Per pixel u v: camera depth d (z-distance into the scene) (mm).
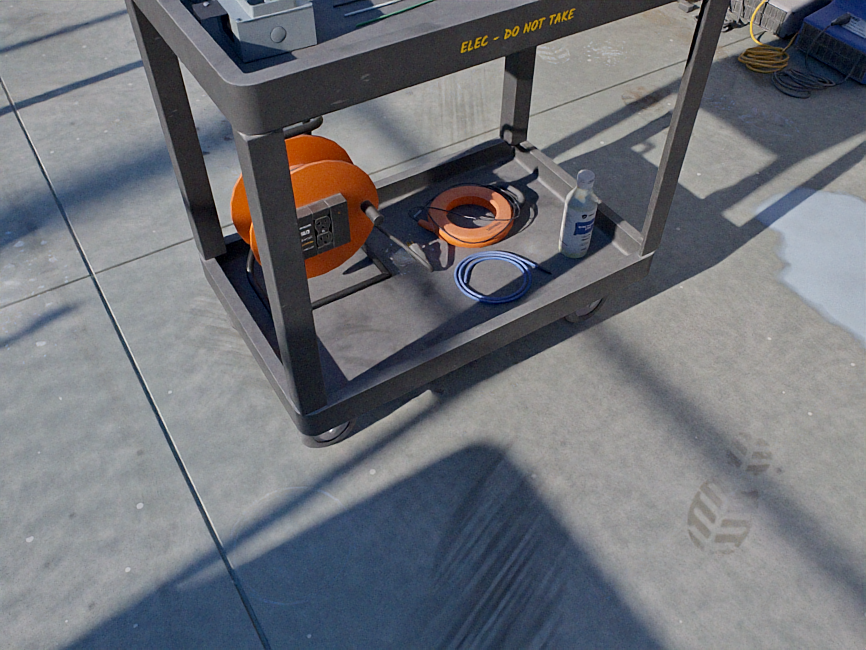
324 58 920
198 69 973
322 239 1492
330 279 1642
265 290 1619
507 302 1594
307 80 915
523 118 1841
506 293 1615
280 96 910
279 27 1000
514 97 1784
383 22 1086
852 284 1866
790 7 2585
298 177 1402
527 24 1042
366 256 1690
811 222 2024
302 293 1145
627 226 1684
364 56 937
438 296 1609
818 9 2650
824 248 1958
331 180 1448
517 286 1629
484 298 1599
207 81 957
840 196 2105
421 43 969
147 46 1261
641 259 1614
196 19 1090
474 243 1686
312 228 1460
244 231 1535
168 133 1379
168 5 1010
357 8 1114
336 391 1378
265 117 917
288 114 931
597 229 1751
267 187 988
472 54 1024
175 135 1388
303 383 1281
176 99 1345
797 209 2062
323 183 1442
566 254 1685
